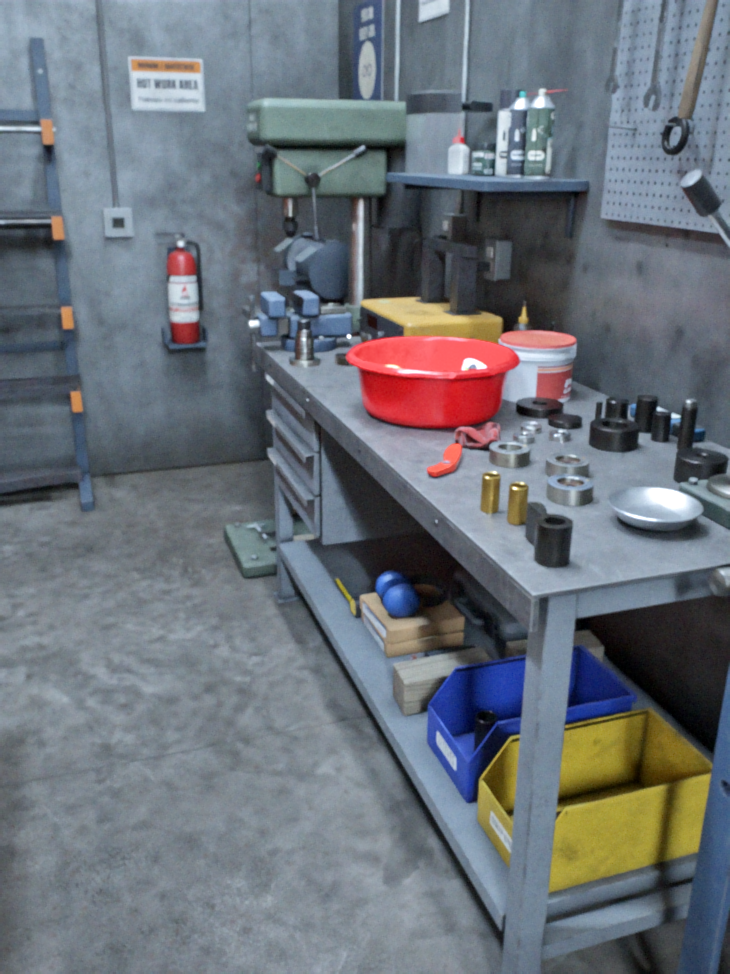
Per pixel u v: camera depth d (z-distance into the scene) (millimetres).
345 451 2425
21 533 3611
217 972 1696
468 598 2594
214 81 3836
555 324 2326
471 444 1868
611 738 1813
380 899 1866
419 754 1964
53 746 2331
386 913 1830
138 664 2704
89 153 3773
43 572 3282
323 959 1725
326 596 2654
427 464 1754
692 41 1817
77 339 4004
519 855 1471
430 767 1923
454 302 2589
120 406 4164
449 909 1841
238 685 2603
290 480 2599
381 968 1707
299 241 3951
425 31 3075
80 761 2275
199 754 2305
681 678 2103
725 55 1735
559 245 2408
